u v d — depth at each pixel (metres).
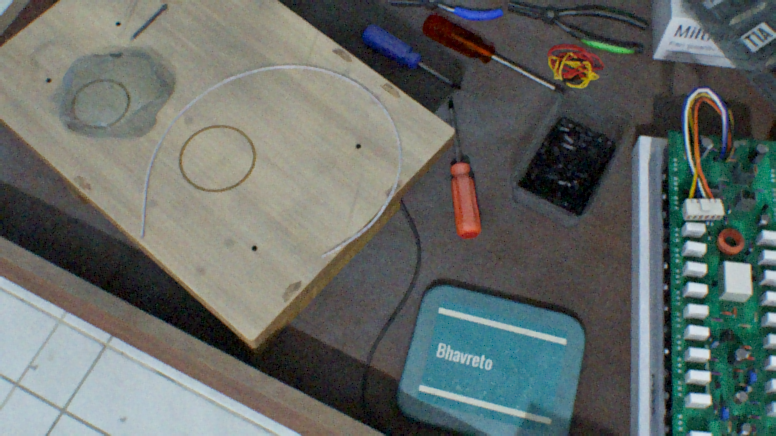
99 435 0.952
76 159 0.826
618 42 1.136
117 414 0.962
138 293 0.981
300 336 0.963
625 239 1.018
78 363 0.985
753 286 0.875
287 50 0.881
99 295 0.892
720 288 0.867
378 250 1.008
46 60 0.873
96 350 0.992
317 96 0.859
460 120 1.082
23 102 0.852
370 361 0.949
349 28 1.139
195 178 0.819
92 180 0.816
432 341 0.947
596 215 1.030
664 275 0.916
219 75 0.868
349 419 0.843
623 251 1.011
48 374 0.979
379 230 1.018
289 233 0.796
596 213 1.031
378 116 0.850
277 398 0.850
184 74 0.867
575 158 1.047
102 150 0.830
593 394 0.940
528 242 1.014
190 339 0.874
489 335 0.951
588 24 1.147
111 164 0.824
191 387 0.976
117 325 0.918
